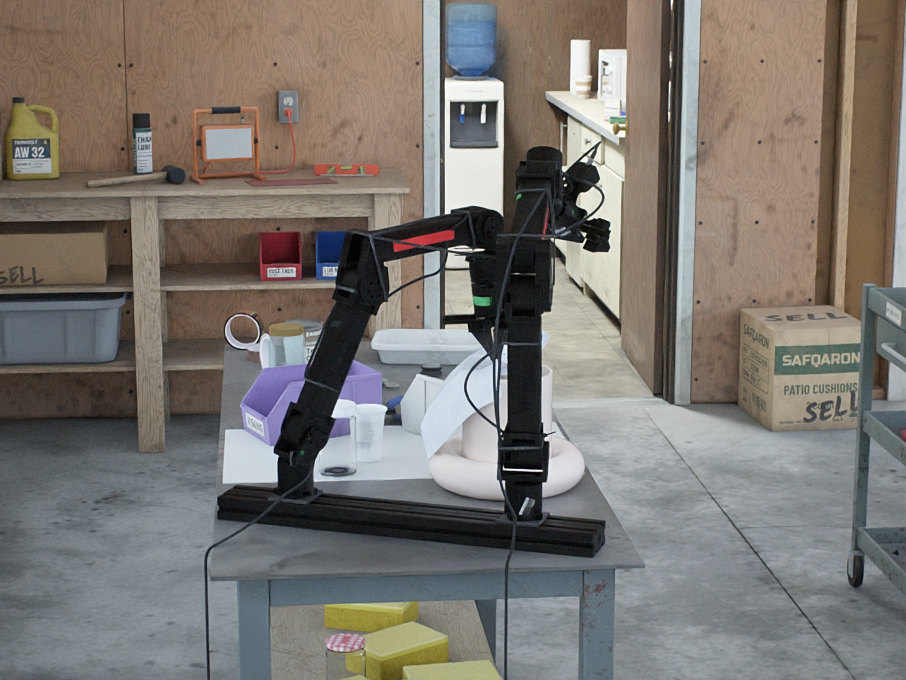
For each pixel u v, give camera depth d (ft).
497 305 10.347
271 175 23.426
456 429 12.586
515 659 16.574
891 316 17.027
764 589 18.288
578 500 11.458
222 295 24.237
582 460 11.707
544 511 11.248
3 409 24.270
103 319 22.764
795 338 23.602
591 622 10.534
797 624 17.393
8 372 22.634
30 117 22.889
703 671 16.317
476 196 34.145
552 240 35.414
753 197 24.621
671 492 21.331
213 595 18.113
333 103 23.881
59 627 17.302
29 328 22.717
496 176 34.106
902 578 16.876
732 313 24.905
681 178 24.470
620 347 28.385
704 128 24.381
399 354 14.827
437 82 23.936
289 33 23.659
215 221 24.040
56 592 18.188
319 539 10.744
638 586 18.365
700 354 24.977
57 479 21.793
